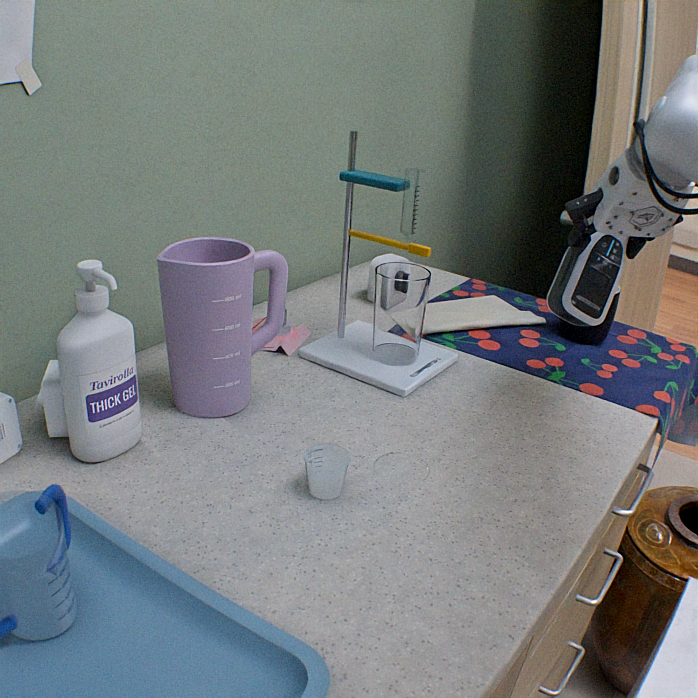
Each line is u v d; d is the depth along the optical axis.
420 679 0.471
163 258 0.718
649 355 1.019
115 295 0.877
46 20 0.658
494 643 0.505
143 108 0.818
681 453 2.434
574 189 2.299
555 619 0.821
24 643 0.457
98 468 0.684
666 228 0.736
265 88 0.981
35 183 0.726
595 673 1.497
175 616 0.508
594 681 1.473
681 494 1.449
